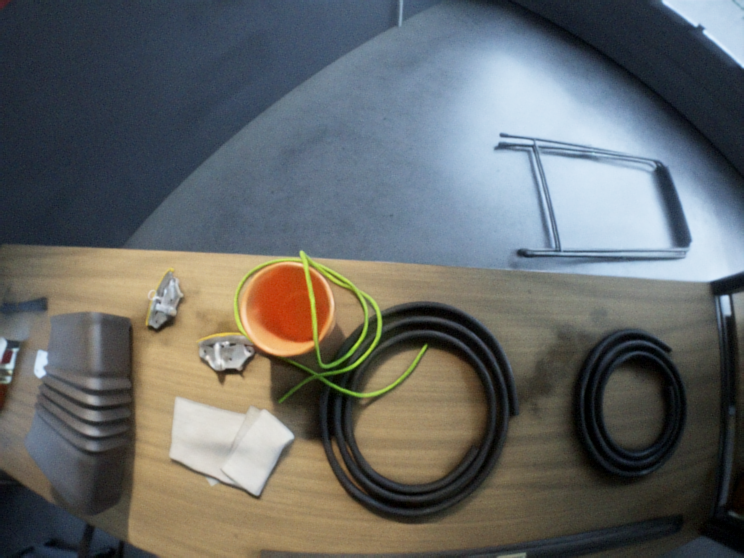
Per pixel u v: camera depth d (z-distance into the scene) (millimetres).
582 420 390
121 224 1161
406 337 432
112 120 829
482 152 1351
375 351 427
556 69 1550
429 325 452
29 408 395
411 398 423
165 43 788
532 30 1673
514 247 1221
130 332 447
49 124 634
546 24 1710
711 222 1265
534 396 419
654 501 350
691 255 1208
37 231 798
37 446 291
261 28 1043
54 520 829
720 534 276
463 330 433
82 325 349
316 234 1242
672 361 407
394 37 1604
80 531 832
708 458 361
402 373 433
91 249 492
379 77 1493
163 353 439
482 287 467
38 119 591
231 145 1380
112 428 349
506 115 1421
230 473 377
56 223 860
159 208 1292
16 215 688
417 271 474
